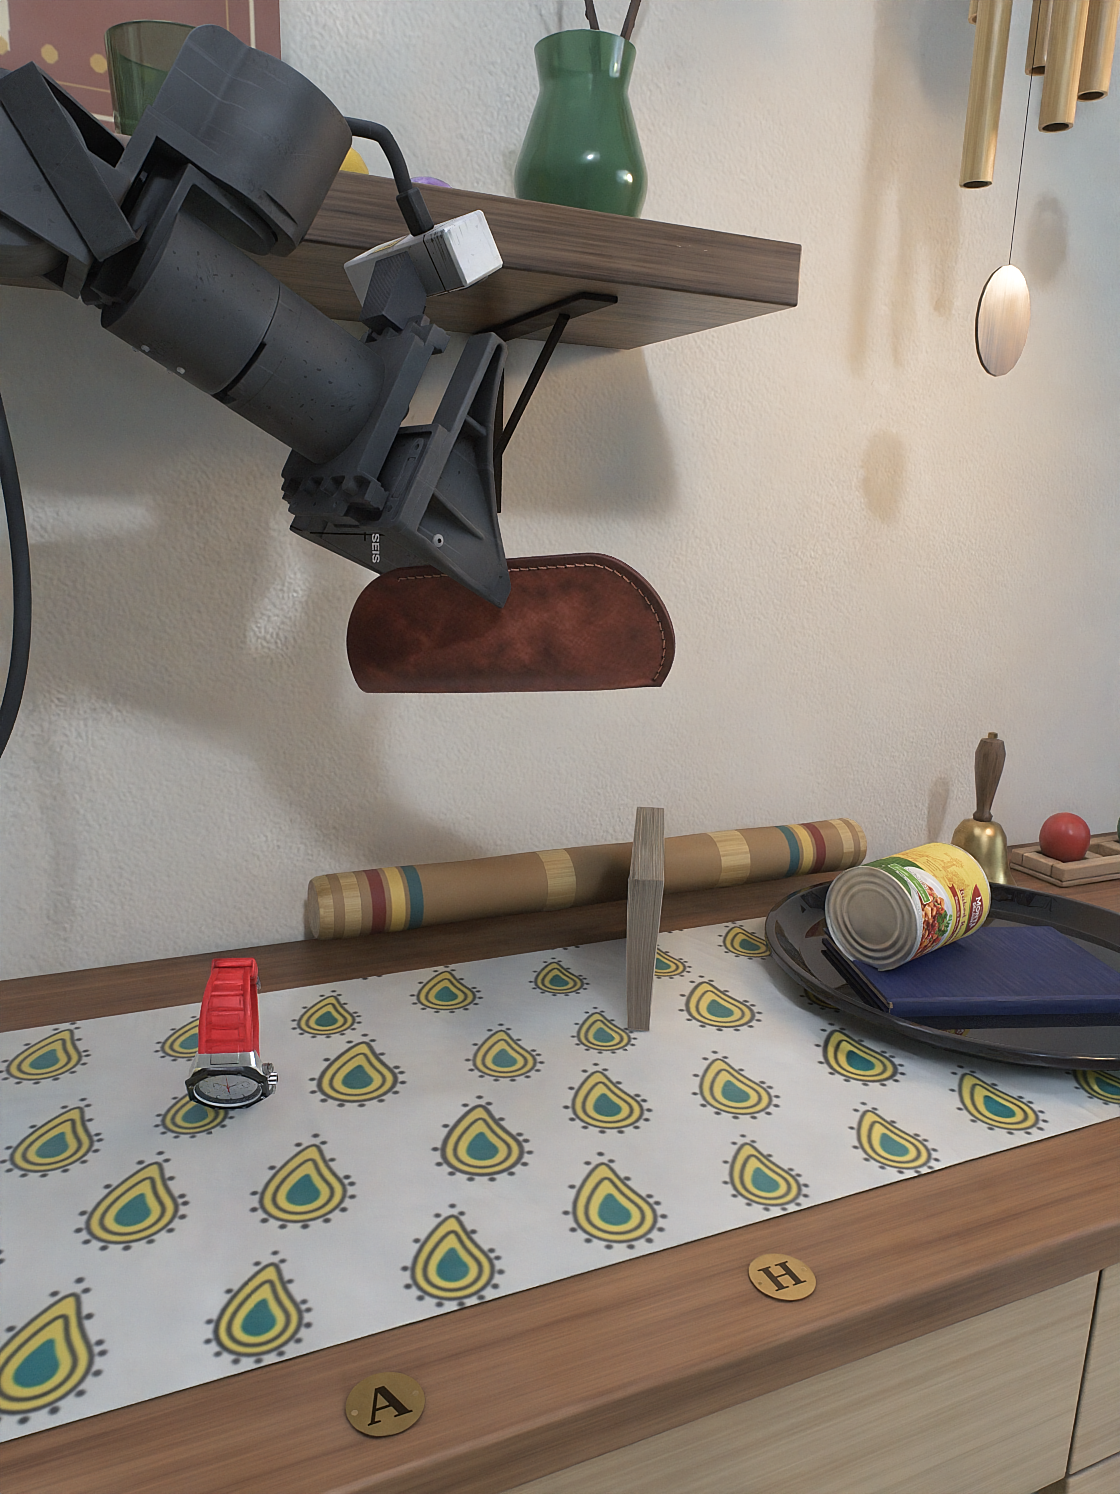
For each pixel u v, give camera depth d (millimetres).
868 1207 535
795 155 876
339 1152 564
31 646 721
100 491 718
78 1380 413
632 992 700
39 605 718
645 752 941
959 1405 530
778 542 951
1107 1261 535
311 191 432
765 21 840
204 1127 582
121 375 709
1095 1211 538
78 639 732
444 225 471
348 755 830
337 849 842
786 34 850
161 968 781
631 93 809
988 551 1055
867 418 962
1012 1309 530
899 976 752
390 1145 571
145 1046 666
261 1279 470
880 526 994
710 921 906
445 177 766
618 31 795
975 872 793
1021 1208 538
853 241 916
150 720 763
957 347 986
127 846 776
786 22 848
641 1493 450
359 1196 528
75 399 701
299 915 841
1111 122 1003
